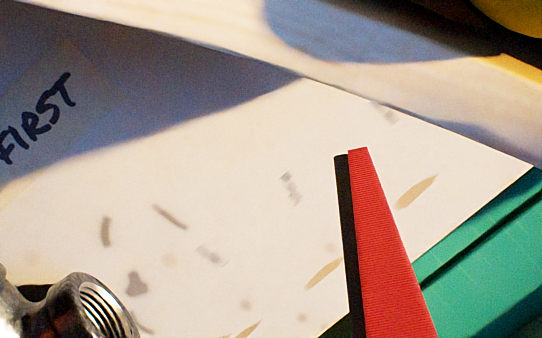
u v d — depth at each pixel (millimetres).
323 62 249
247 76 361
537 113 249
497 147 253
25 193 378
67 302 359
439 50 248
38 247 383
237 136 367
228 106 364
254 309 385
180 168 371
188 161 371
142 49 360
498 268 927
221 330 388
